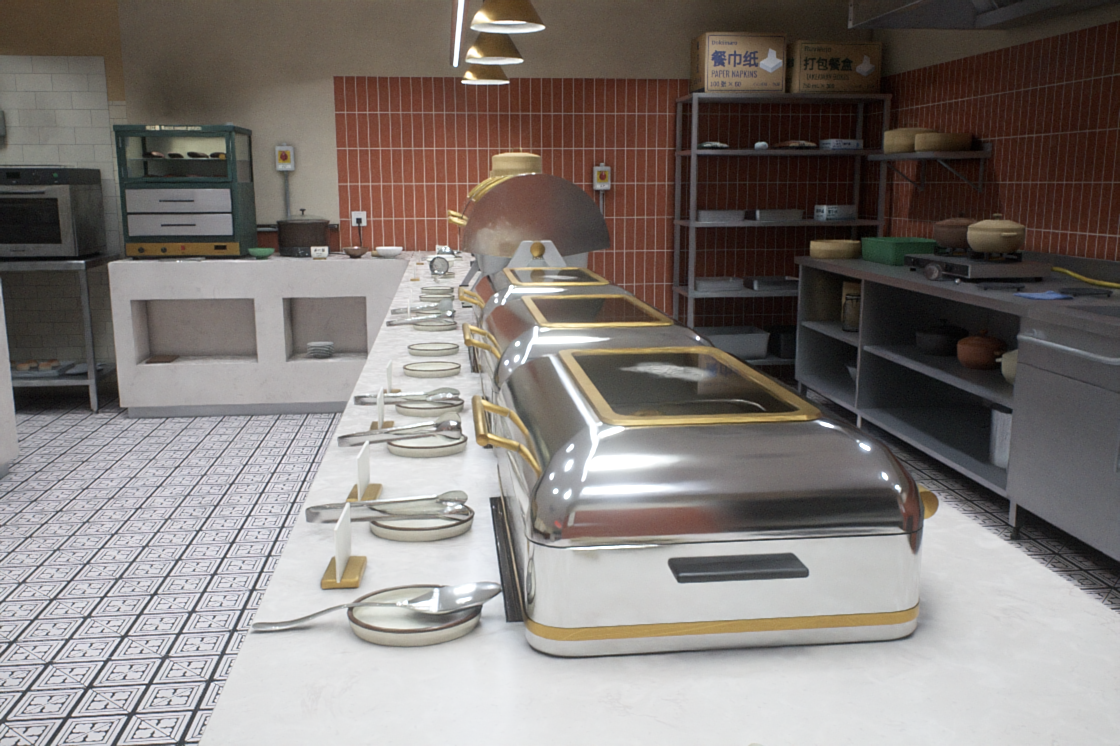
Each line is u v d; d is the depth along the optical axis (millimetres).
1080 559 3507
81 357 6234
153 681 2669
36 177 5451
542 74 6220
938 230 4645
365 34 6065
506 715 818
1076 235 4370
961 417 4840
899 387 5034
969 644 941
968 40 5226
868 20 4559
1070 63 4385
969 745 774
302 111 6107
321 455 4867
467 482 1452
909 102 5901
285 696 850
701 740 781
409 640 935
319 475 1489
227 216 5585
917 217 5835
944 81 5485
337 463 1553
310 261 5564
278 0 5976
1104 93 4165
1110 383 3069
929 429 4609
